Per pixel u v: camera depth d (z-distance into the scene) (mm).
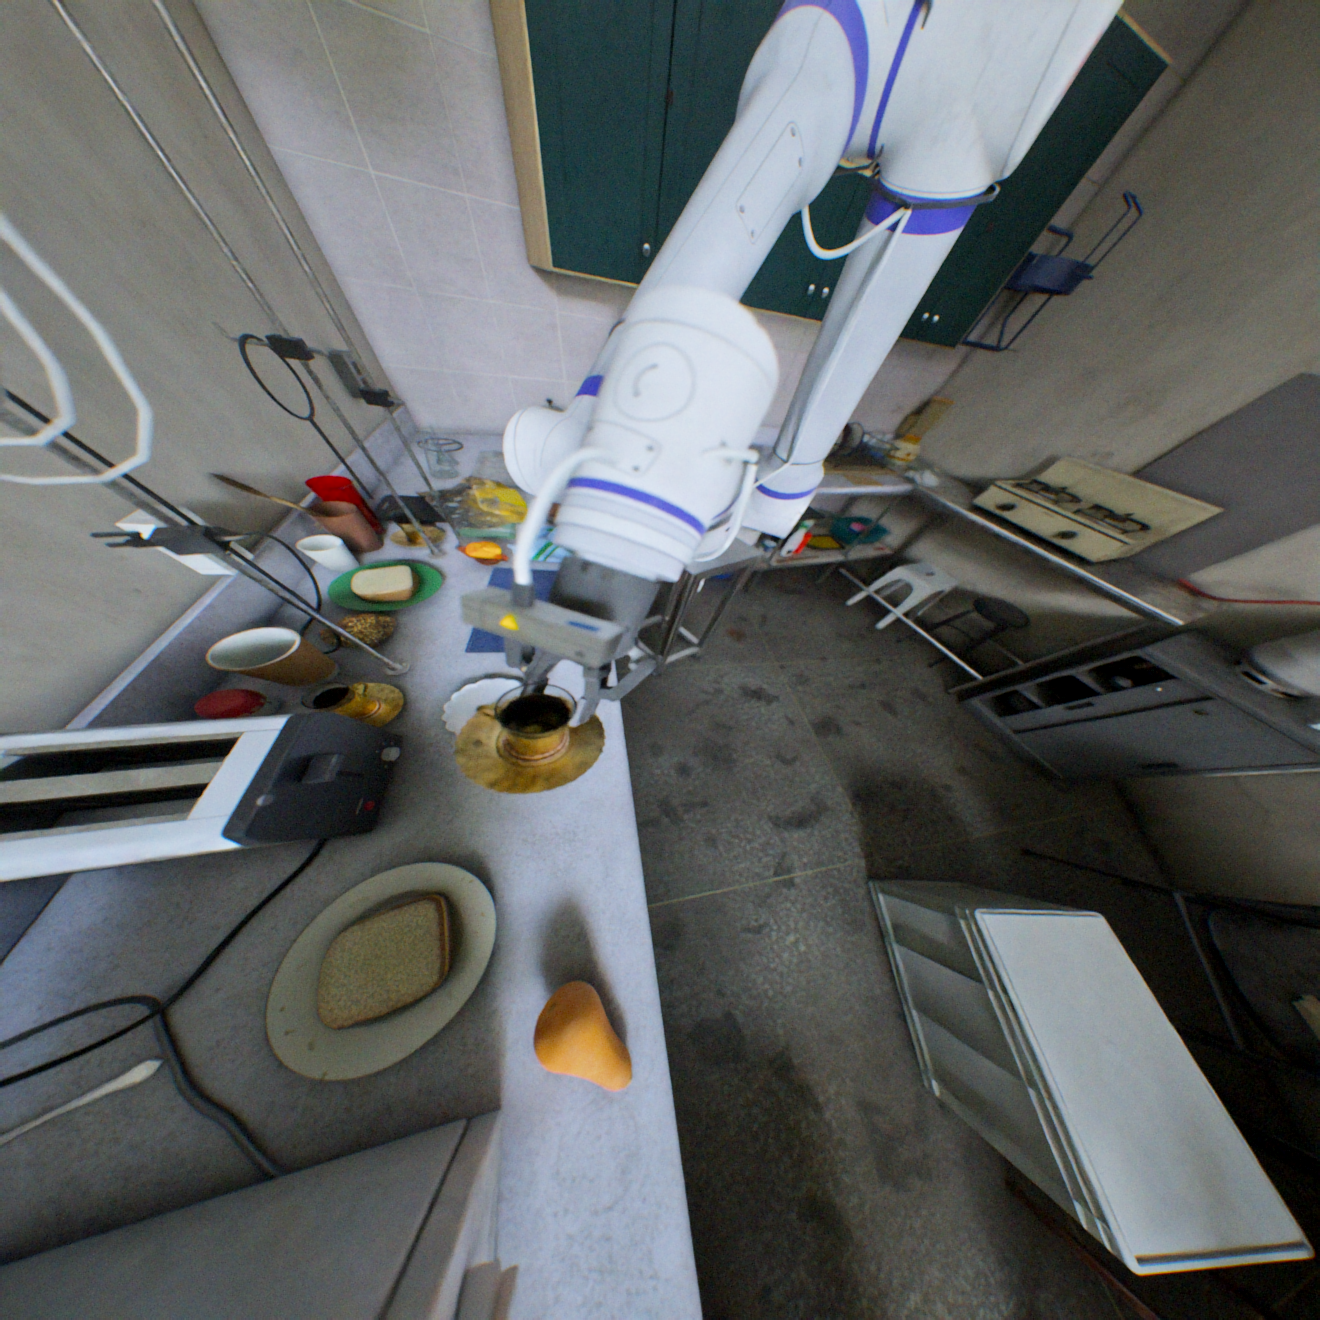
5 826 282
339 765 344
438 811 451
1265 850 1196
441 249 908
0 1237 238
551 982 360
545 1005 330
